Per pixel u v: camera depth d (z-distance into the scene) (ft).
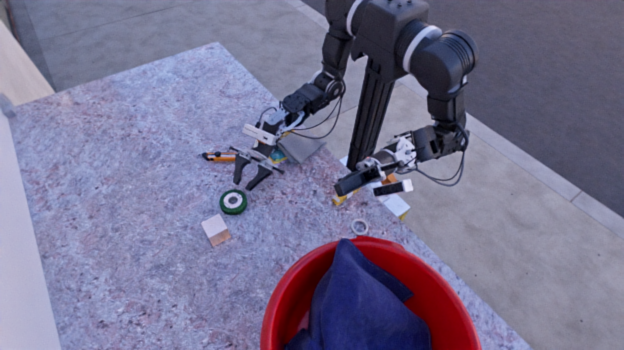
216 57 4.276
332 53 2.779
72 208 2.787
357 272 1.913
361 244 2.145
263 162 2.791
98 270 2.454
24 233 2.478
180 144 3.285
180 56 4.271
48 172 3.023
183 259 2.524
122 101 3.679
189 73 4.041
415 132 2.315
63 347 2.127
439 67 1.999
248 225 2.724
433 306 2.107
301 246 2.616
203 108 3.637
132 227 2.687
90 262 2.491
